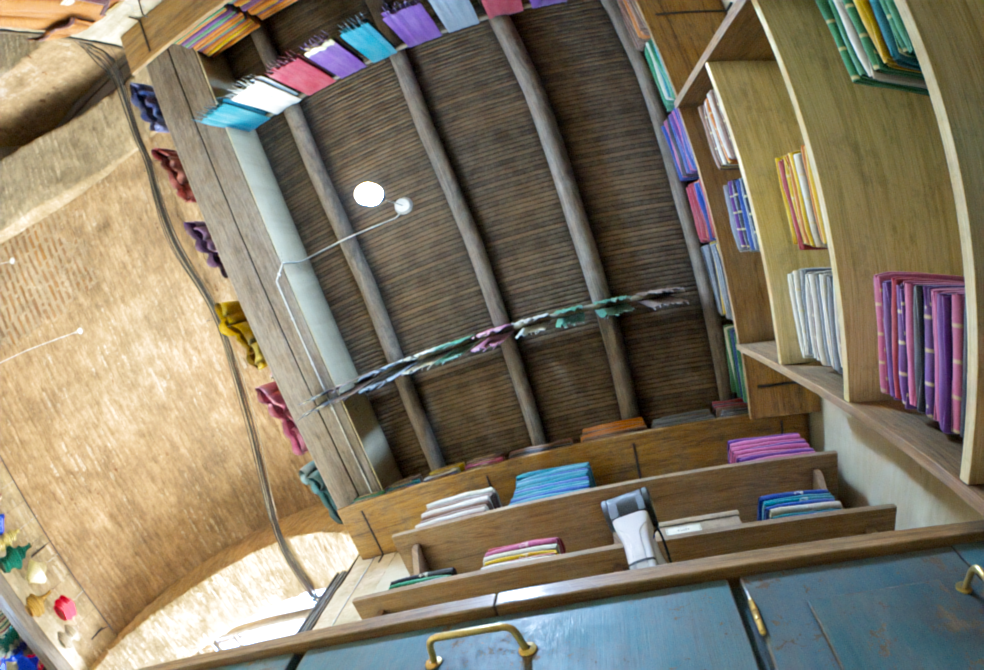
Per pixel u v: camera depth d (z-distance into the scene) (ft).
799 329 2.666
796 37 0.883
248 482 16.692
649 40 2.459
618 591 1.868
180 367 13.642
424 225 5.206
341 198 4.948
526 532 5.283
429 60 3.460
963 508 2.510
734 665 1.418
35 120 5.897
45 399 11.298
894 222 1.460
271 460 16.260
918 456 1.656
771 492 4.499
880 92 0.945
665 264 5.168
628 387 6.205
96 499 13.848
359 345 6.474
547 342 6.179
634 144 4.096
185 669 2.615
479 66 3.514
